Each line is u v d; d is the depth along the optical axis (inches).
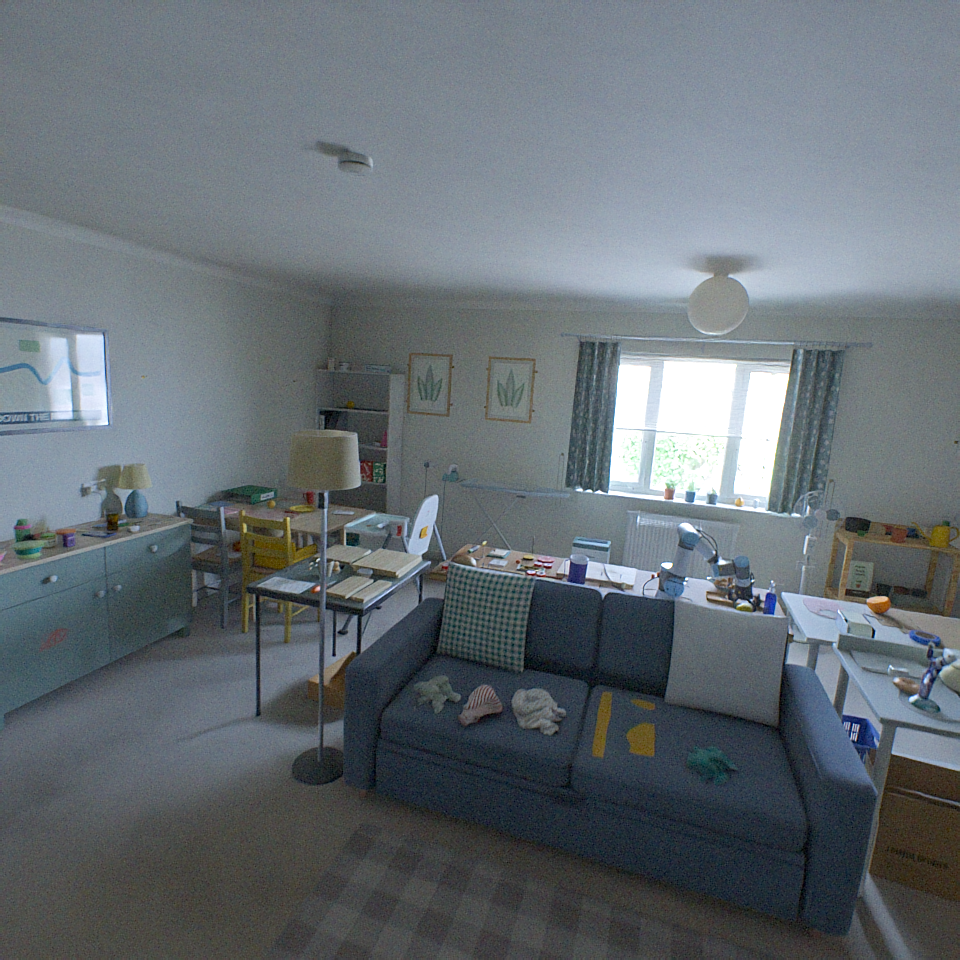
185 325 158.64
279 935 72.63
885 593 173.75
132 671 132.02
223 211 106.61
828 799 71.86
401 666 99.67
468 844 88.77
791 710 90.55
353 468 92.46
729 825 76.25
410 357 216.36
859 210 84.52
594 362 190.03
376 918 75.70
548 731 88.32
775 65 48.95
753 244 107.02
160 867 81.45
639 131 63.05
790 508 178.01
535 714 90.39
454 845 88.42
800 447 174.60
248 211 105.55
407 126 65.38
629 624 103.30
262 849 85.54
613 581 123.26
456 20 45.46
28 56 55.02
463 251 127.82
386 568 122.94
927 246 101.27
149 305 147.20
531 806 85.49
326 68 53.89
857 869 71.73
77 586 118.79
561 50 48.67
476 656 107.73
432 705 93.97
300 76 55.66
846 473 177.31
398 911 76.87
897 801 84.42
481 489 199.47
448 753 88.59
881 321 168.68
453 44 48.76
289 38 49.35
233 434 180.95
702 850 78.16
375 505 230.12
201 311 163.39
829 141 62.66
